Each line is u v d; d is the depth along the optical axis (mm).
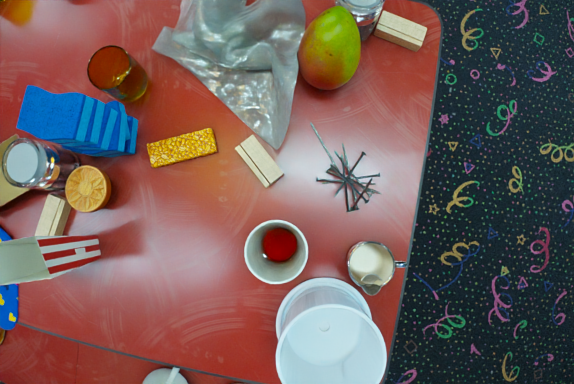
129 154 577
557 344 1292
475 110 1328
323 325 565
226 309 569
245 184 577
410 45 572
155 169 578
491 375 1289
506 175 1318
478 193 1316
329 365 546
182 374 850
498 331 1295
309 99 582
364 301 560
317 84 524
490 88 1331
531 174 1318
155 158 564
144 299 570
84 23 589
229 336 568
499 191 1316
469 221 1312
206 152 565
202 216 575
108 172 578
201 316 569
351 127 580
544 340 1293
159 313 569
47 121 420
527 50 1338
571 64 1336
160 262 572
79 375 849
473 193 1316
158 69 585
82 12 589
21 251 481
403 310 1300
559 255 1306
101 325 568
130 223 575
